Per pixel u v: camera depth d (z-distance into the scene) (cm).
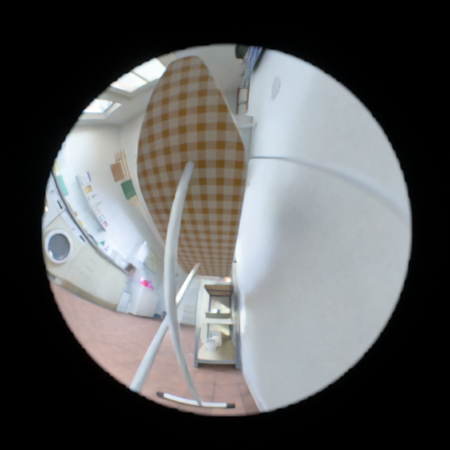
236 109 84.9
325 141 6.9
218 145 18.1
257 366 15.6
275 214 29.1
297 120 10.3
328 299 7.6
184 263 56.7
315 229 13.2
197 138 16.5
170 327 10.7
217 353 46.9
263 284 34.0
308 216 15.1
